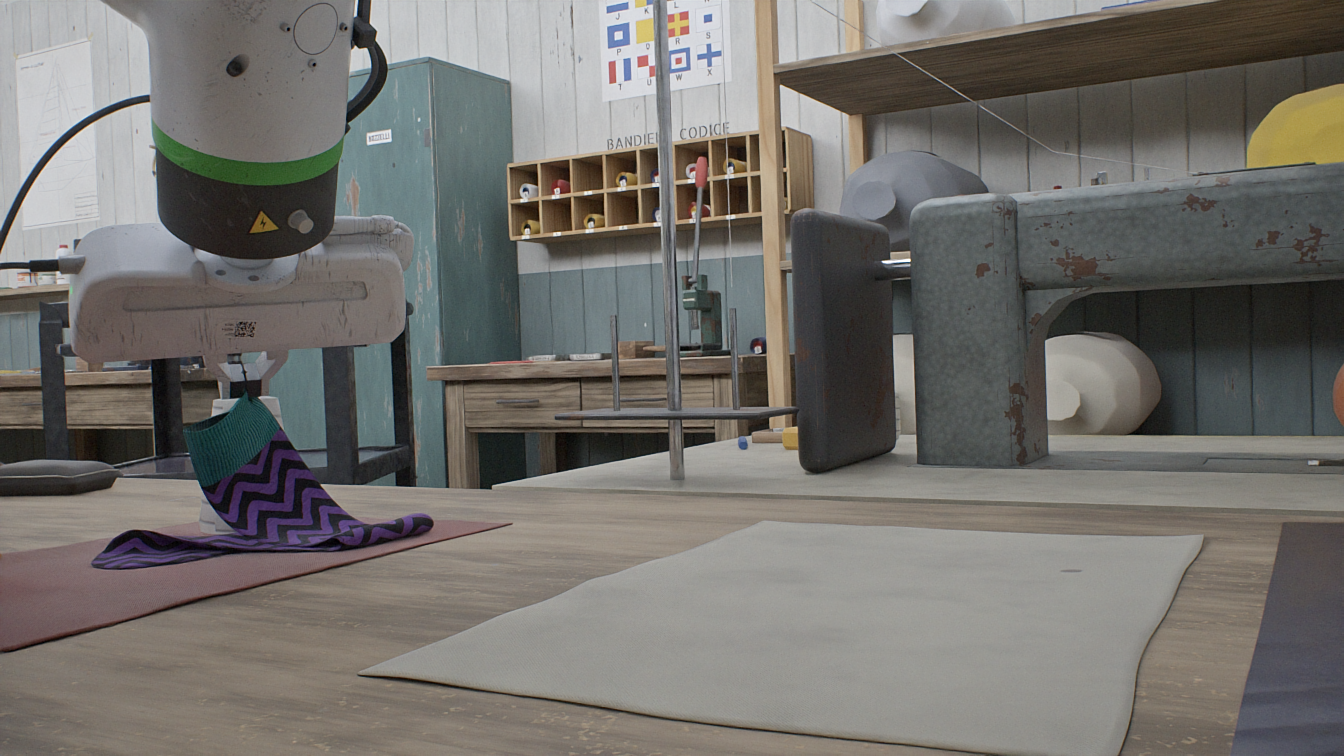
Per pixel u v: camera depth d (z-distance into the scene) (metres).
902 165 2.937
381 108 3.941
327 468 2.525
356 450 2.561
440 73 3.885
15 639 0.537
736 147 3.770
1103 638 0.469
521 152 4.211
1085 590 0.560
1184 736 0.356
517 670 0.454
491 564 0.695
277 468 0.810
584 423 3.425
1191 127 3.141
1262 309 3.074
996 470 1.089
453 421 3.660
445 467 3.866
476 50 4.293
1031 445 1.142
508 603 0.584
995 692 0.404
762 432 1.490
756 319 3.784
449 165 3.915
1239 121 3.084
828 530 0.766
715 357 3.163
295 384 4.185
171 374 3.099
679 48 3.882
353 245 0.741
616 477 1.151
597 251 4.070
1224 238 1.031
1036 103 3.334
